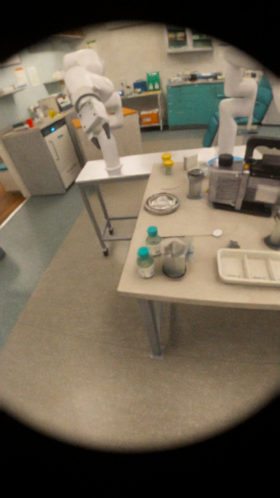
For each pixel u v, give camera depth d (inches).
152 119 152.57
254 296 15.95
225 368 36.40
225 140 38.81
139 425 31.63
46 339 47.18
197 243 21.48
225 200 24.06
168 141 136.09
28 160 91.77
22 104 95.63
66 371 40.94
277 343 37.34
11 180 107.67
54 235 78.02
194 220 24.32
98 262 63.50
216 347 39.77
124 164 47.66
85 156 92.42
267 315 42.24
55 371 41.18
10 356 44.77
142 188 93.40
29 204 101.71
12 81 85.74
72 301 54.38
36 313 53.18
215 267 18.84
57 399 36.71
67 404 35.83
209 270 18.72
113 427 31.86
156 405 33.87
